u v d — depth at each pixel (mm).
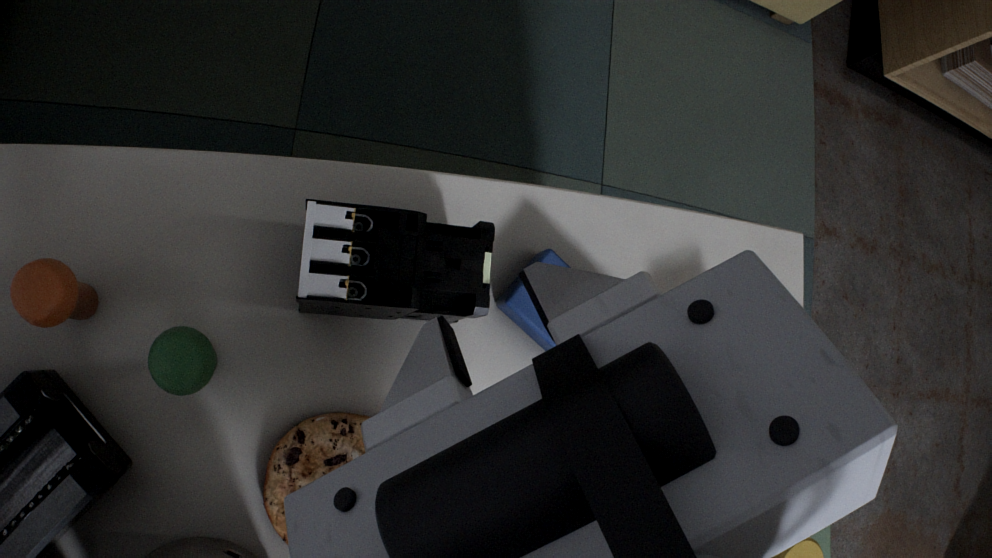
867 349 1198
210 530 318
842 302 1167
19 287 224
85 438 275
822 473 110
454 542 118
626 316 145
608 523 107
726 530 111
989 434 1398
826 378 119
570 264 396
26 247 276
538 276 182
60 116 665
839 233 1164
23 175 273
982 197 1380
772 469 113
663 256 422
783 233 463
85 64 673
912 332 1257
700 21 1031
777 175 1095
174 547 296
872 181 1205
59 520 248
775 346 127
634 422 116
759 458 115
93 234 291
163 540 308
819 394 117
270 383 330
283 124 780
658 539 104
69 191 284
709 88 1037
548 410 121
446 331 185
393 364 356
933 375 1291
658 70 997
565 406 120
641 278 160
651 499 107
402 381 176
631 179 979
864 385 116
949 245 1315
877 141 1214
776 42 1099
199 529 315
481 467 121
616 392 119
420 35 846
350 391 347
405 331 358
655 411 115
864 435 110
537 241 387
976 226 1365
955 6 913
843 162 1170
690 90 1021
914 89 1111
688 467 118
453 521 118
